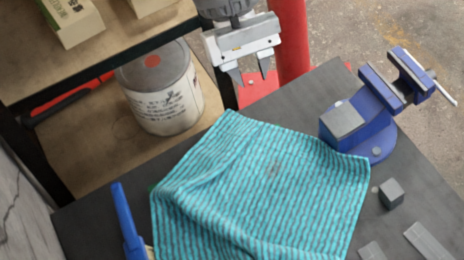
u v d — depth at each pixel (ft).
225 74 4.508
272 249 3.754
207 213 3.914
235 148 4.296
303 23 6.188
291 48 6.344
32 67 3.733
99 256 3.912
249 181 4.192
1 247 2.669
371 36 8.483
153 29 3.906
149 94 4.459
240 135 4.361
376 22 8.643
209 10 2.987
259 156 4.311
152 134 4.911
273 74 8.056
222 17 3.018
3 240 2.755
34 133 4.959
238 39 2.843
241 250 3.785
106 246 3.952
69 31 3.738
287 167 4.253
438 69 8.101
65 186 4.274
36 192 4.114
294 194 4.124
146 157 4.795
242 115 4.560
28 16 4.000
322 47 8.378
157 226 4.003
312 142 4.350
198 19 3.999
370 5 8.850
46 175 4.092
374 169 4.258
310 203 4.080
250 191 4.145
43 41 3.862
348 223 3.999
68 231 4.021
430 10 8.764
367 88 4.256
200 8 2.994
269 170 4.241
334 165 4.257
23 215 3.393
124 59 3.846
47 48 3.825
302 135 4.394
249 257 3.743
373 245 3.903
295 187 4.156
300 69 6.654
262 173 4.228
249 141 4.351
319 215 4.032
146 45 3.879
